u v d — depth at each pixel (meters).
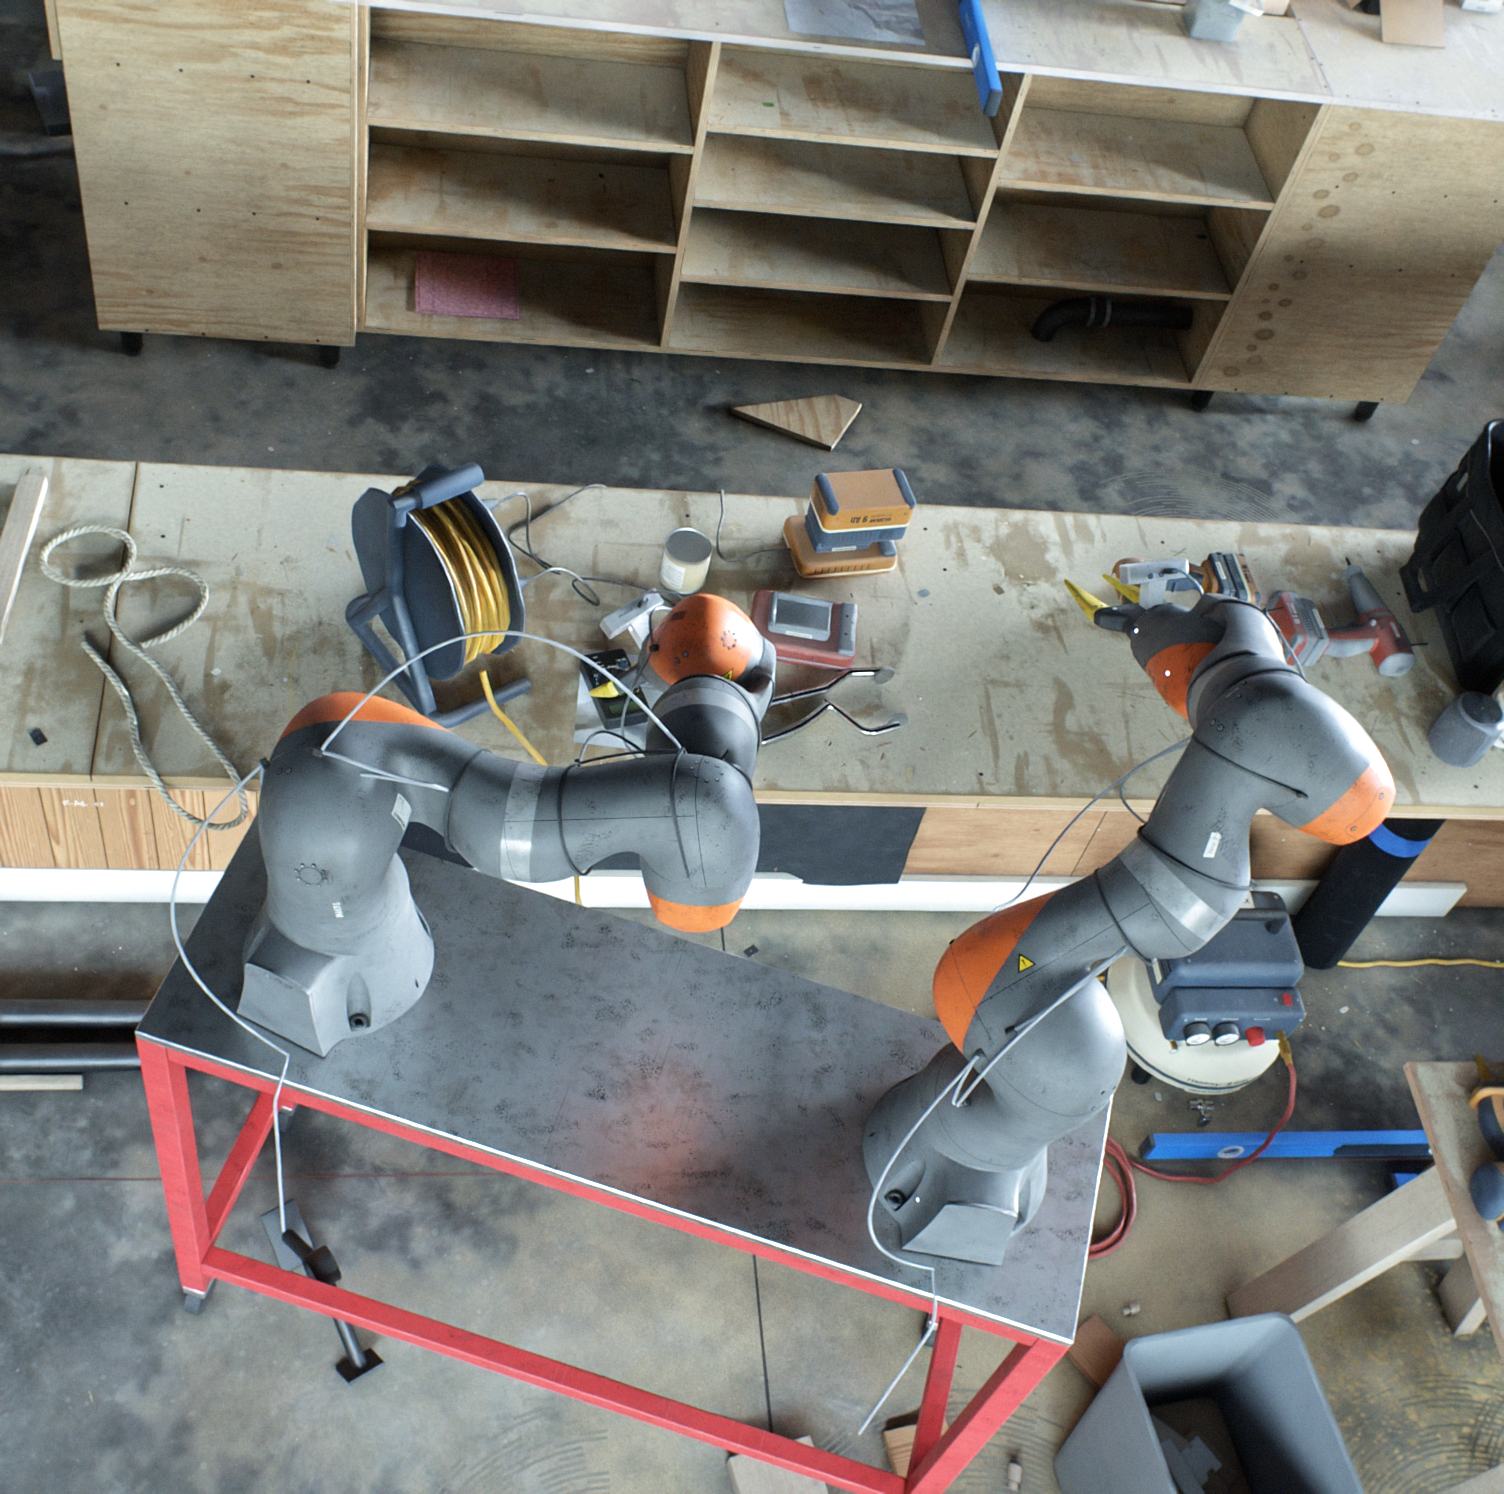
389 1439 2.956
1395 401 4.867
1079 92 4.367
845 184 4.285
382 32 4.078
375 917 2.204
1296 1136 3.515
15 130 4.757
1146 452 4.742
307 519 2.848
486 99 4.020
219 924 2.408
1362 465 4.858
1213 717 1.994
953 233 4.456
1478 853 3.816
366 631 2.706
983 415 4.722
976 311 4.778
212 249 4.074
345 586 2.779
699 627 2.346
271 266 4.125
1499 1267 2.627
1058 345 4.750
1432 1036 3.781
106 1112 3.206
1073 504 4.575
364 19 3.730
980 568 3.032
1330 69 4.162
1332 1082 3.672
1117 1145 3.482
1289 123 4.257
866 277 4.431
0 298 4.376
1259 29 4.217
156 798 3.213
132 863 3.363
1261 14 4.279
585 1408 3.038
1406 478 4.857
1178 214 4.680
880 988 3.626
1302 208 4.331
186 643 2.664
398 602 2.557
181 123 3.819
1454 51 4.309
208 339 4.411
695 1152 2.327
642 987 2.458
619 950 2.487
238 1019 2.260
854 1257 2.278
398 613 2.563
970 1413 2.540
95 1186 3.124
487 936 2.465
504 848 2.062
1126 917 2.011
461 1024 2.380
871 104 4.152
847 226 4.541
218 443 4.211
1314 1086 3.659
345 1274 3.105
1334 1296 3.127
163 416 4.233
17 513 2.733
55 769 2.498
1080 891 2.052
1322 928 3.737
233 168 3.916
